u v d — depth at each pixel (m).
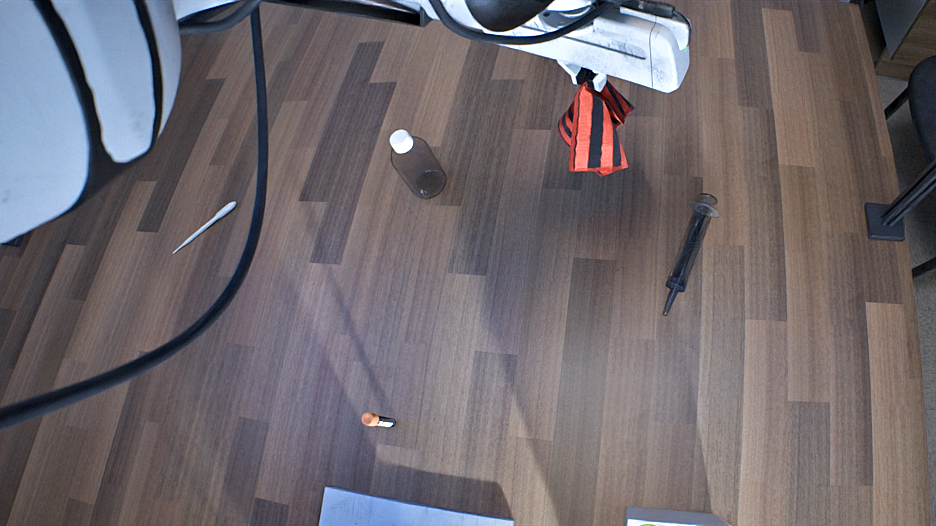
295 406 0.676
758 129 0.792
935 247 1.434
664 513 0.565
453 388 0.676
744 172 0.765
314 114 0.865
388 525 0.600
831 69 0.832
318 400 0.678
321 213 0.787
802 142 0.780
